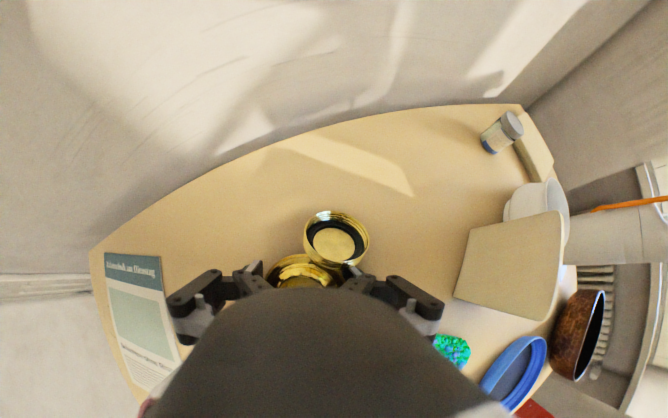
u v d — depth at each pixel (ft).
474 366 0.505
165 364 0.452
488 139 0.662
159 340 0.482
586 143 0.627
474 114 0.764
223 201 0.639
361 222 0.635
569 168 0.942
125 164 0.453
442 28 0.399
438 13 0.331
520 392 0.367
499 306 0.333
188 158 0.690
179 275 0.574
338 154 0.681
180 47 0.246
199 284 0.274
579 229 0.428
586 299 0.327
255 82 0.505
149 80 0.267
